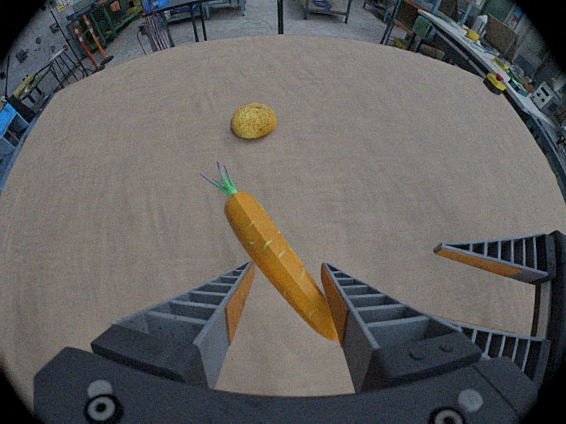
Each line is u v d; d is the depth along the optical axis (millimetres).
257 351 214
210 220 273
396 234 270
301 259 256
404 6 1541
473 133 371
